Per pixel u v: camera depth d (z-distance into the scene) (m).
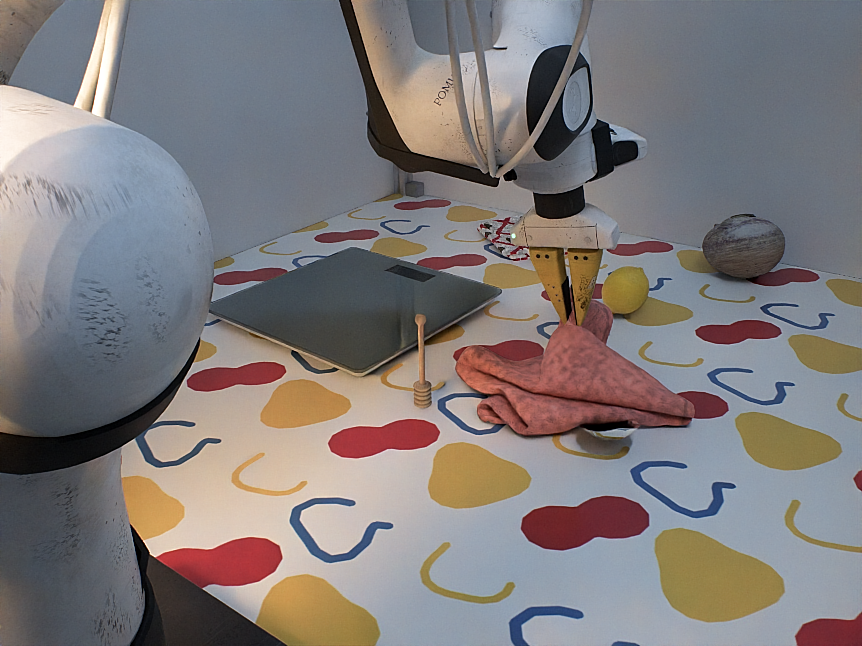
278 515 0.695
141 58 1.078
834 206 1.154
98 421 0.227
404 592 0.608
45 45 0.967
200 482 0.740
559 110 0.604
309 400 0.874
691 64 1.202
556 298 0.834
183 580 0.574
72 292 0.198
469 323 1.048
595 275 0.800
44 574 0.291
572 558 0.639
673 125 1.253
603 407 0.797
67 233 0.197
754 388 0.882
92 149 0.208
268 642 0.521
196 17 1.134
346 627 0.577
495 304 1.104
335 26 1.367
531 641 0.563
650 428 0.811
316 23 1.329
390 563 0.638
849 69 1.078
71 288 0.198
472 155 0.610
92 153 0.208
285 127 1.329
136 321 0.214
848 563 0.629
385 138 0.660
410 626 0.577
